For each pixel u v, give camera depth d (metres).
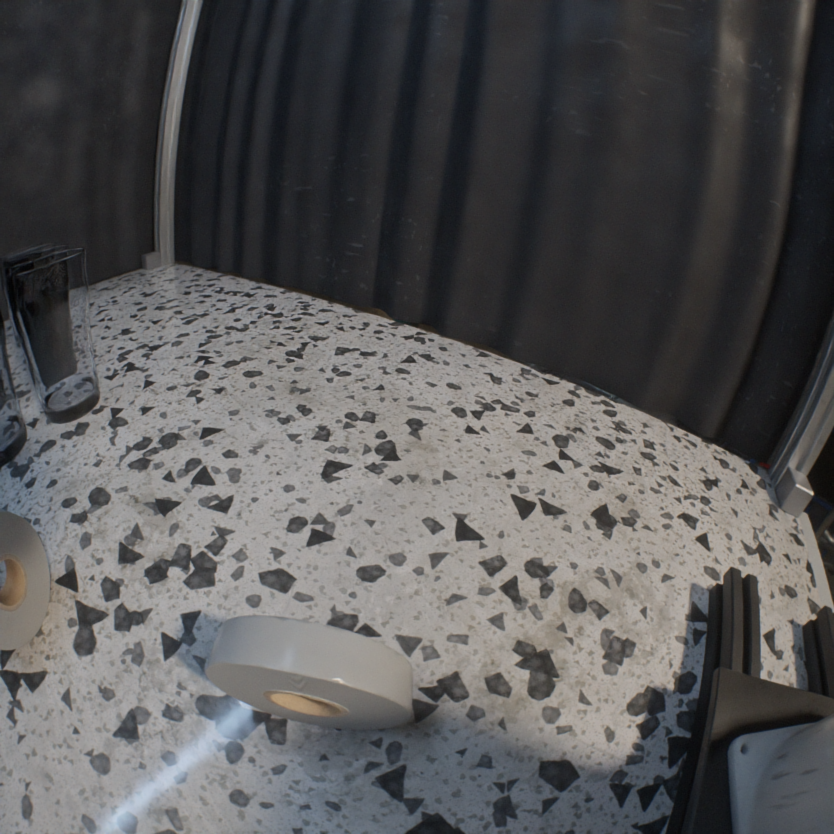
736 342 0.334
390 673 0.109
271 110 0.530
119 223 0.675
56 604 0.141
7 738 0.064
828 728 0.050
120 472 0.244
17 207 0.413
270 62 0.473
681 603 0.199
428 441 0.328
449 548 0.236
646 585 0.215
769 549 0.235
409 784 0.113
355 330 0.514
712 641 0.161
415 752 0.128
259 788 0.100
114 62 0.410
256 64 0.493
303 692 0.105
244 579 0.196
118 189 0.627
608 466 0.324
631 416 0.409
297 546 0.223
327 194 0.553
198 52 0.533
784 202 0.231
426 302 0.545
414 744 0.132
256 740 0.121
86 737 0.088
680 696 0.141
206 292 0.614
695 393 0.394
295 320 0.525
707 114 0.236
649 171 0.318
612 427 0.383
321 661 0.099
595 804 0.096
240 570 0.201
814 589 0.185
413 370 0.433
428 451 0.317
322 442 0.310
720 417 0.378
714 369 0.365
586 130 0.329
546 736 0.134
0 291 0.449
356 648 0.108
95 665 0.123
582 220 0.384
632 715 0.138
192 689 0.134
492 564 0.228
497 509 0.269
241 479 0.263
